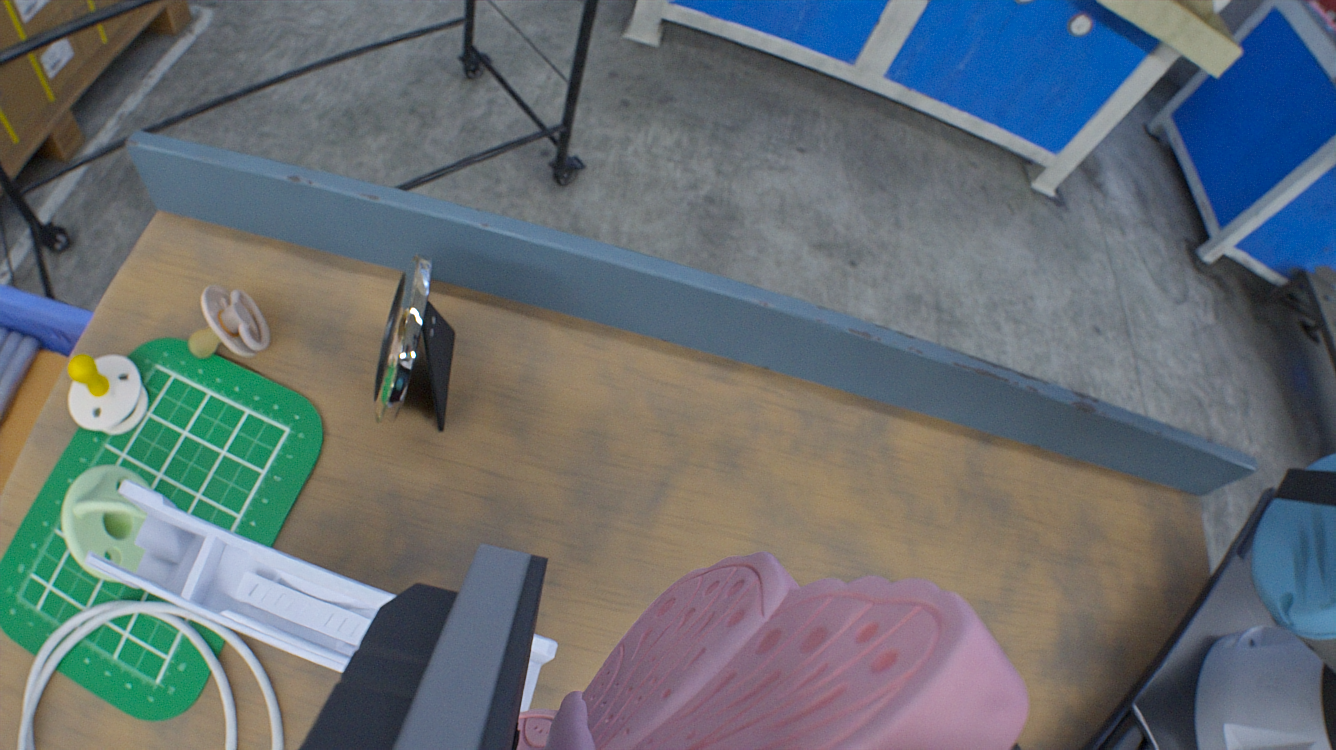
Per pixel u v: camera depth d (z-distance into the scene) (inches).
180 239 13.88
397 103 67.43
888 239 76.47
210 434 12.16
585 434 14.45
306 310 14.00
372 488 12.75
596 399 14.88
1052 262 83.99
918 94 82.30
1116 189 99.08
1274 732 11.47
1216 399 82.59
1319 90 75.15
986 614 14.91
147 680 9.87
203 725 9.94
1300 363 95.94
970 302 75.59
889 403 16.78
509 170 66.84
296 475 12.33
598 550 13.41
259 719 10.30
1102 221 92.93
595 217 66.77
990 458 16.98
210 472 11.85
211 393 12.51
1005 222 84.79
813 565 14.41
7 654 9.20
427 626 2.16
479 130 68.35
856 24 75.46
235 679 10.47
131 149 12.16
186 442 11.94
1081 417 15.86
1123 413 15.85
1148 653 15.57
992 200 86.21
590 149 70.86
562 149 62.41
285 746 10.23
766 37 79.22
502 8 78.83
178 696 9.93
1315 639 8.59
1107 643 15.38
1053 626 15.21
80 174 53.93
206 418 12.27
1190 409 79.64
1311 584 8.58
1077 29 68.68
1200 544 17.82
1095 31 68.32
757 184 74.79
